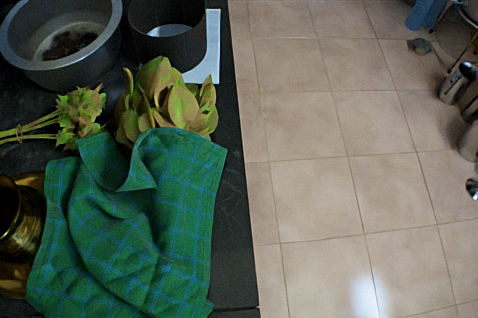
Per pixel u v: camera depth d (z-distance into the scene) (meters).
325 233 1.270
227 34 0.612
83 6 0.581
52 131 0.511
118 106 0.493
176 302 0.388
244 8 1.730
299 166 1.378
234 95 0.557
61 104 0.482
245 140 1.411
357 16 1.765
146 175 0.416
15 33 0.512
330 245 1.252
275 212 1.294
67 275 0.409
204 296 0.402
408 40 1.721
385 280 1.207
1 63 0.562
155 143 0.437
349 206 1.320
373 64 1.629
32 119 0.518
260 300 1.158
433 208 1.335
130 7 0.517
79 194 0.418
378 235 1.277
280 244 1.246
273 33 1.667
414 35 1.742
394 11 1.811
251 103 1.487
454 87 1.467
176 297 0.391
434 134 1.485
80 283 0.404
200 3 0.545
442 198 1.356
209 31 0.612
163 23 0.609
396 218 1.310
